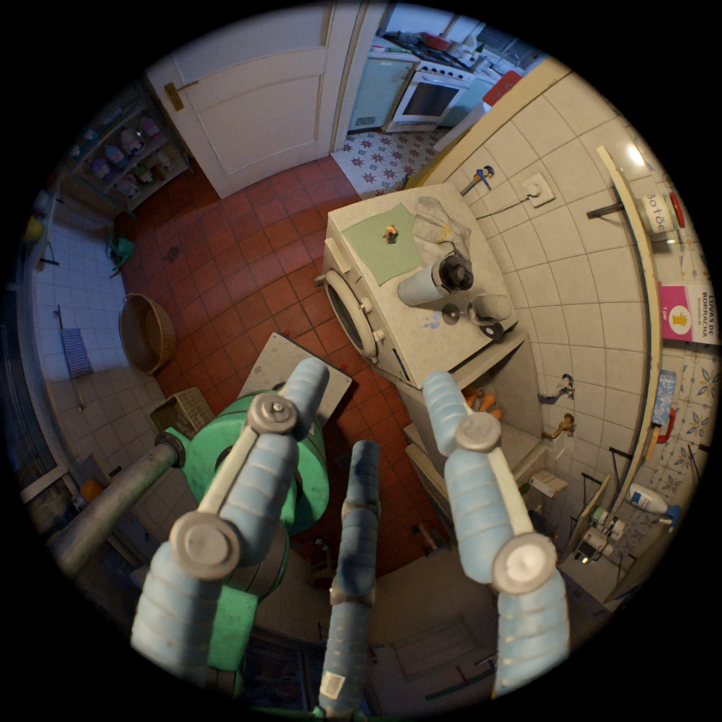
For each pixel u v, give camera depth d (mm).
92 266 674
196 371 1274
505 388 979
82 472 337
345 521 84
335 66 398
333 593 55
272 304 1333
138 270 1063
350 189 1321
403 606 1348
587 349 472
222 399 1333
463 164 528
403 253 599
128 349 960
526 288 632
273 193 1221
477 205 613
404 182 1329
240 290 1278
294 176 1228
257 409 58
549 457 799
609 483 421
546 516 901
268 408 60
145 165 645
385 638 1004
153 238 1056
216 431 367
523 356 773
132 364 994
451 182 601
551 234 420
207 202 1121
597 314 390
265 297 1318
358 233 568
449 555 1756
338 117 863
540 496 887
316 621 955
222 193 1077
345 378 1151
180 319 1208
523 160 334
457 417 69
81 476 334
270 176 1191
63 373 400
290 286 1341
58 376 362
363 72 534
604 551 269
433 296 460
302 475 411
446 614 1069
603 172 147
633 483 229
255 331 1332
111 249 886
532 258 539
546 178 314
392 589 1615
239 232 1219
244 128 641
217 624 98
